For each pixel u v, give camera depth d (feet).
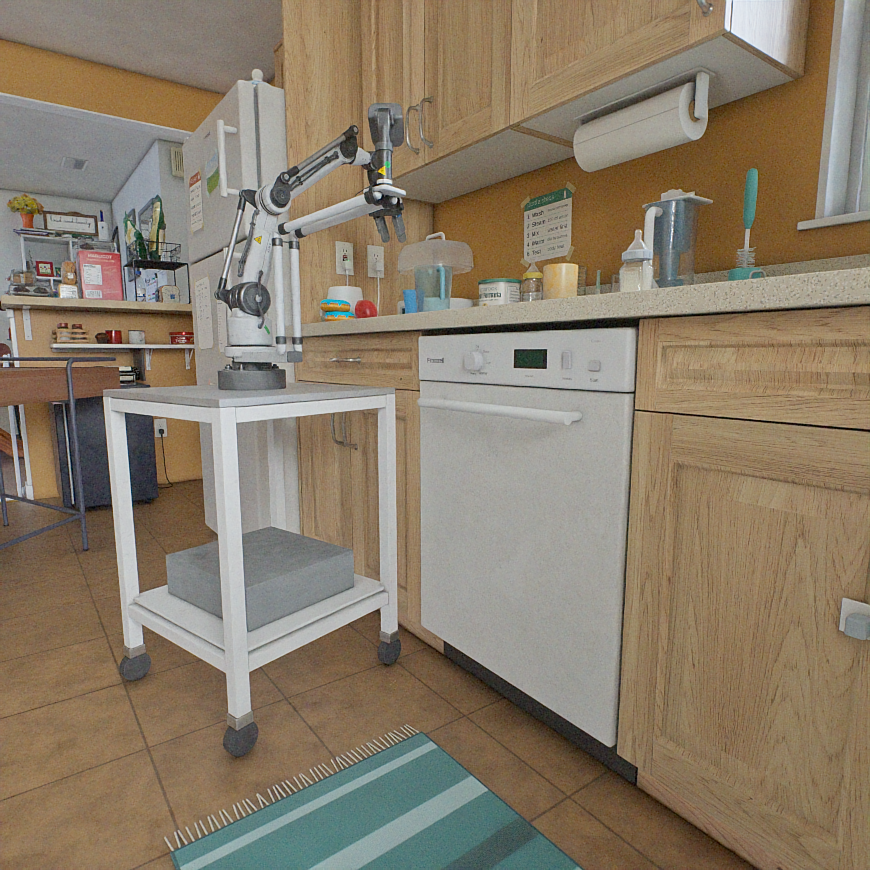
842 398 2.371
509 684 4.548
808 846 2.635
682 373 2.936
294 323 4.175
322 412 4.211
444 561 4.665
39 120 13.319
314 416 6.505
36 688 4.759
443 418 4.505
